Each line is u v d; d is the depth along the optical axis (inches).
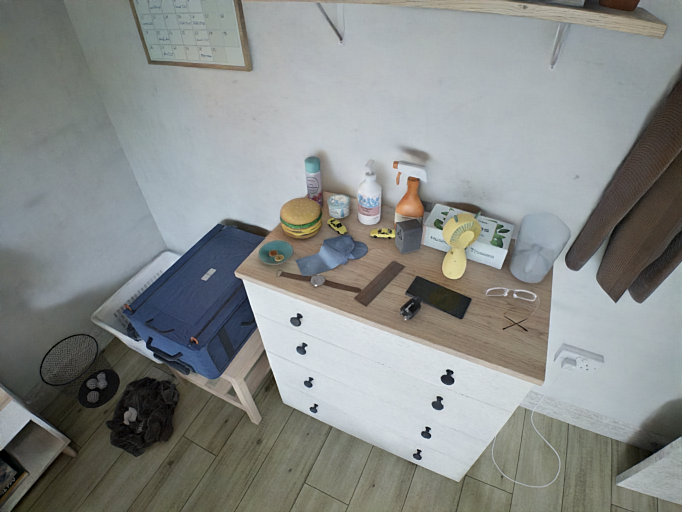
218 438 59.83
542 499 51.26
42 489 53.00
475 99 34.43
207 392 65.99
